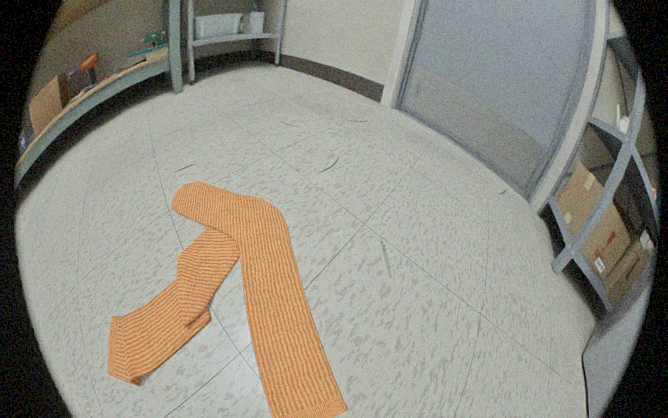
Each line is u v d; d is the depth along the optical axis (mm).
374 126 772
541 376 162
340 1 888
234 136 540
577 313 250
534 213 627
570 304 281
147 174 360
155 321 173
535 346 217
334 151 570
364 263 333
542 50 401
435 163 663
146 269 219
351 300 283
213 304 229
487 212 523
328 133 645
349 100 965
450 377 205
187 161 424
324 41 1085
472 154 851
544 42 373
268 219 349
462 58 715
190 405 124
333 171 500
